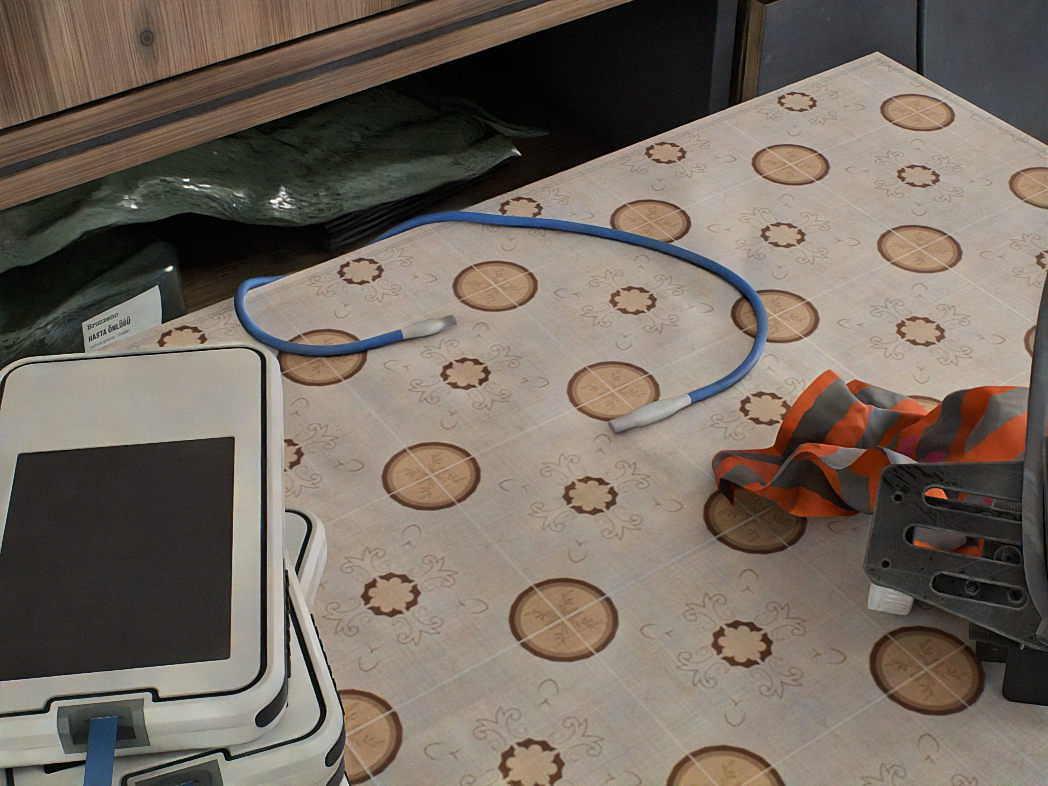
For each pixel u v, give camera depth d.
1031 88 1.513
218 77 0.989
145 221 1.127
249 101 1.013
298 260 1.290
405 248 0.982
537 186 1.036
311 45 1.017
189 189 1.133
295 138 1.216
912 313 0.926
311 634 0.538
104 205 1.099
